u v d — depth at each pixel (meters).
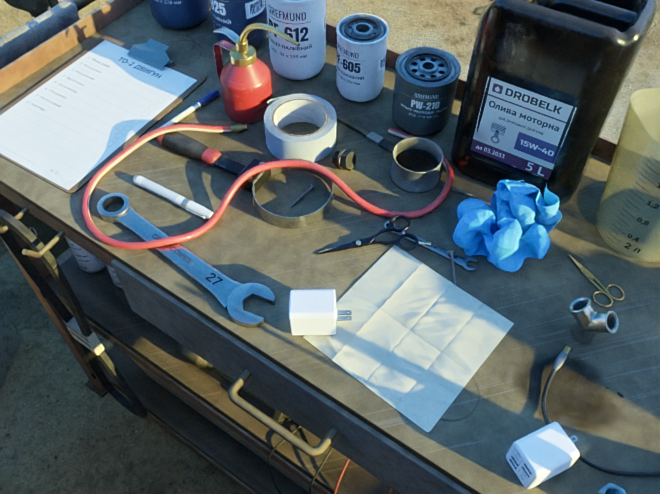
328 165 1.000
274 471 1.469
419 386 0.778
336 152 0.988
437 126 1.016
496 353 0.807
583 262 0.891
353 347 0.809
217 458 1.486
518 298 0.856
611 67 0.750
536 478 0.675
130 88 1.102
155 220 0.933
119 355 1.642
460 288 0.865
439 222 0.933
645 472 0.714
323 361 0.799
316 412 0.827
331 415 0.802
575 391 0.776
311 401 0.811
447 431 0.746
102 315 1.281
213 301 0.851
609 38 0.725
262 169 0.947
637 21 0.734
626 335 0.823
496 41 0.797
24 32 1.198
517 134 0.878
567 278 0.875
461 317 0.836
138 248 0.886
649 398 0.772
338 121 1.058
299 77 1.102
